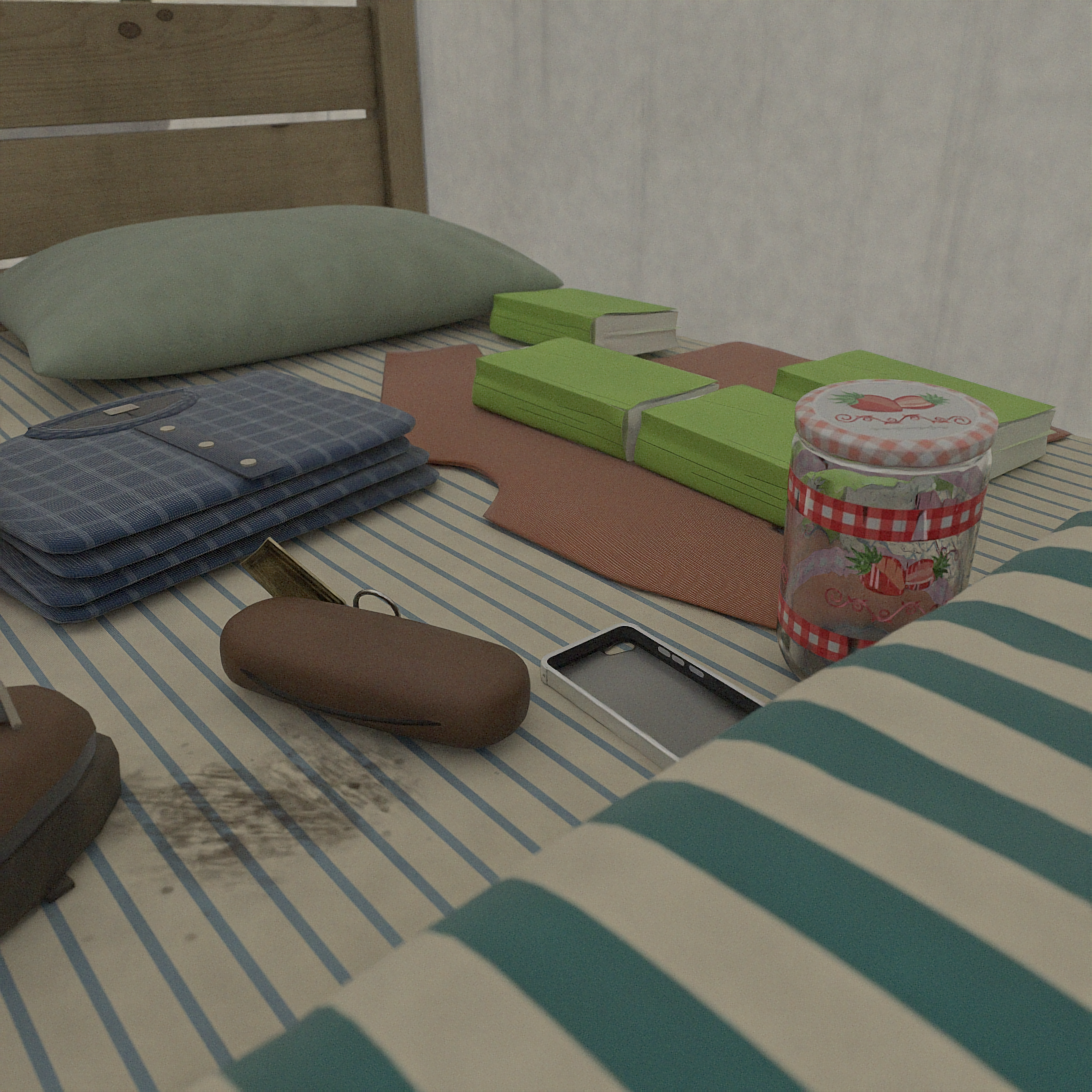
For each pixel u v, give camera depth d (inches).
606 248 53.49
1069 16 33.45
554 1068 7.05
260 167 51.56
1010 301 37.87
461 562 24.06
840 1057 7.07
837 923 8.03
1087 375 36.62
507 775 16.81
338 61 52.42
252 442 25.76
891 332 42.08
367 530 25.83
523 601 22.22
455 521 26.29
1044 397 38.00
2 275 41.38
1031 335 37.63
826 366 31.48
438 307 41.40
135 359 34.66
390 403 34.39
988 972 7.54
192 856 15.21
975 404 16.93
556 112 53.18
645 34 46.98
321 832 15.64
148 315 35.01
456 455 29.74
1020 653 12.17
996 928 7.91
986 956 7.67
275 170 52.14
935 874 8.47
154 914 14.21
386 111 54.46
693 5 44.48
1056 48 34.04
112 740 17.83
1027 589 13.58
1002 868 8.52
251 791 16.52
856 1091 6.87
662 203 49.38
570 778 16.72
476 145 59.38
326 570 23.82
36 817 14.09
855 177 41.07
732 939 8.01
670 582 22.60
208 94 48.62
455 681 16.69
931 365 41.24
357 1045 7.53
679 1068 6.98
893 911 8.10
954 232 38.75
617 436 28.66
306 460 24.90
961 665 11.60
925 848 8.76
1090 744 10.23
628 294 53.17
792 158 43.03
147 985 13.14
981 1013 7.24
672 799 9.68
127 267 36.86
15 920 13.82
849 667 11.72
